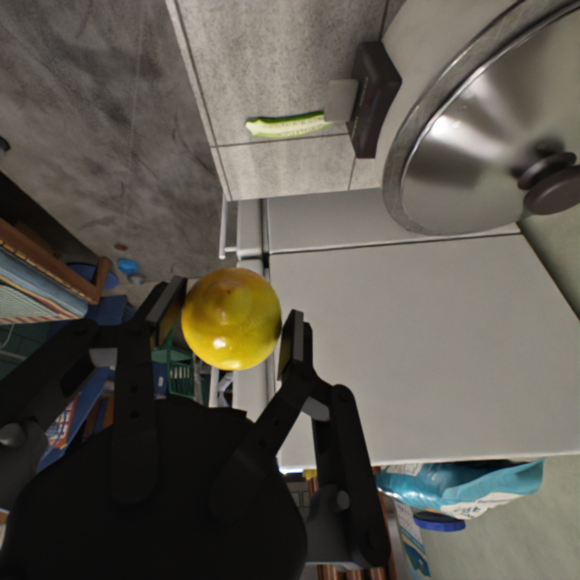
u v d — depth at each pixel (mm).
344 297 445
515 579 607
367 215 529
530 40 160
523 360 378
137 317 124
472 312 417
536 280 436
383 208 535
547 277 437
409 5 229
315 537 86
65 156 1209
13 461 78
